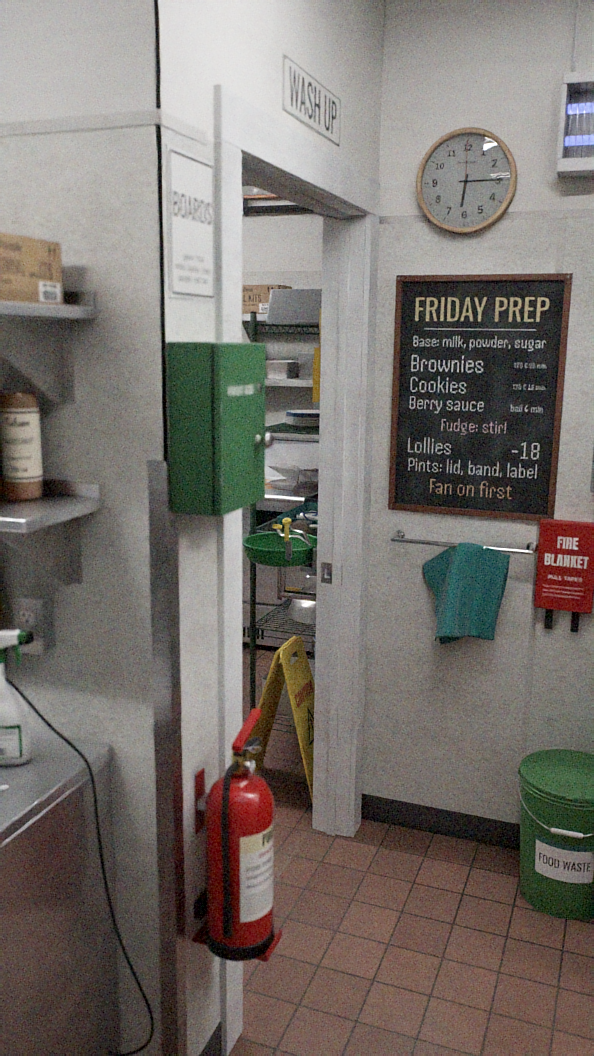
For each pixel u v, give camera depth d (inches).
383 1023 89.67
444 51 103.90
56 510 62.48
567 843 103.41
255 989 94.11
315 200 94.61
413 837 123.27
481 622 112.51
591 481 105.32
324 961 98.48
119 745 71.78
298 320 130.23
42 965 65.37
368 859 117.91
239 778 76.56
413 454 114.67
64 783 65.99
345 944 101.30
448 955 99.71
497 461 111.05
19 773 67.00
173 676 69.01
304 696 130.91
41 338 63.70
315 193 90.68
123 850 73.81
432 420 112.92
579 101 99.55
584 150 100.35
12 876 61.02
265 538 132.05
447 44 103.64
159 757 70.54
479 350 109.14
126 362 64.61
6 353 60.30
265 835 72.88
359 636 116.86
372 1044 86.98
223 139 67.60
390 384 114.03
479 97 103.56
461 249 107.64
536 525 111.04
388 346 113.14
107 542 68.30
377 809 126.77
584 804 101.61
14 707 67.36
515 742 117.66
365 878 113.75
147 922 74.44
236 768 72.16
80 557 69.25
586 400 106.02
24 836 61.91
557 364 106.26
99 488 66.97
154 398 64.38
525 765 109.32
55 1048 68.00
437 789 123.01
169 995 75.11
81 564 69.45
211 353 62.58
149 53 59.36
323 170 88.70
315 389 116.07
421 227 108.79
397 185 108.80
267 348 207.41
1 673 67.16
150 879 73.41
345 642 117.45
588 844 103.11
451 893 110.90
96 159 62.25
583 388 105.87
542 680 114.70
